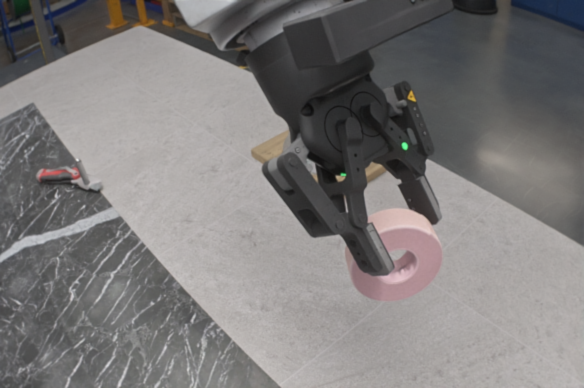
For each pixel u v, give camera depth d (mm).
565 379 477
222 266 661
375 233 314
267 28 288
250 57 301
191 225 728
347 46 224
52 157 903
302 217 306
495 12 3539
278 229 711
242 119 954
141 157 878
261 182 797
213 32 297
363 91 328
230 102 1011
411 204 363
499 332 543
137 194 794
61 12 4511
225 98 1027
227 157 857
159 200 778
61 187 822
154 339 568
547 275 602
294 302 607
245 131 919
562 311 553
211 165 842
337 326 575
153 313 599
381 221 337
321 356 543
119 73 1191
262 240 695
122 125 977
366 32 232
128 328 581
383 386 506
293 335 568
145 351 554
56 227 738
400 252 660
